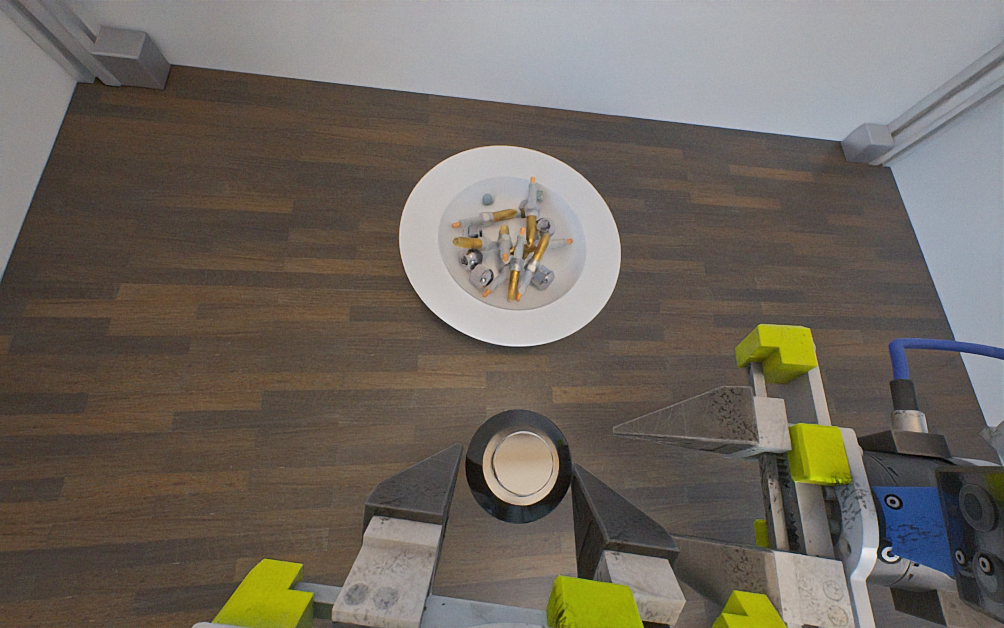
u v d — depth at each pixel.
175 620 0.275
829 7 0.371
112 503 0.289
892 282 0.485
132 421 0.306
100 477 0.292
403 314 0.368
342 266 0.372
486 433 0.166
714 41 0.400
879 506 0.138
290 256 0.366
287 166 0.392
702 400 0.170
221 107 0.399
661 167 0.476
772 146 0.521
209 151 0.383
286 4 0.353
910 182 0.524
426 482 0.134
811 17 0.380
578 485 0.161
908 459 0.154
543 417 0.174
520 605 0.314
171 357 0.324
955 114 0.457
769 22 0.383
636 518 0.136
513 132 0.454
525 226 0.413
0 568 0.268
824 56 0.420
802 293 0.456
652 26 0.383
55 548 0.276
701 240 0.454
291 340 0.344
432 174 0.377
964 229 0.467
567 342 0.388
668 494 0.360
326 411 0.332
